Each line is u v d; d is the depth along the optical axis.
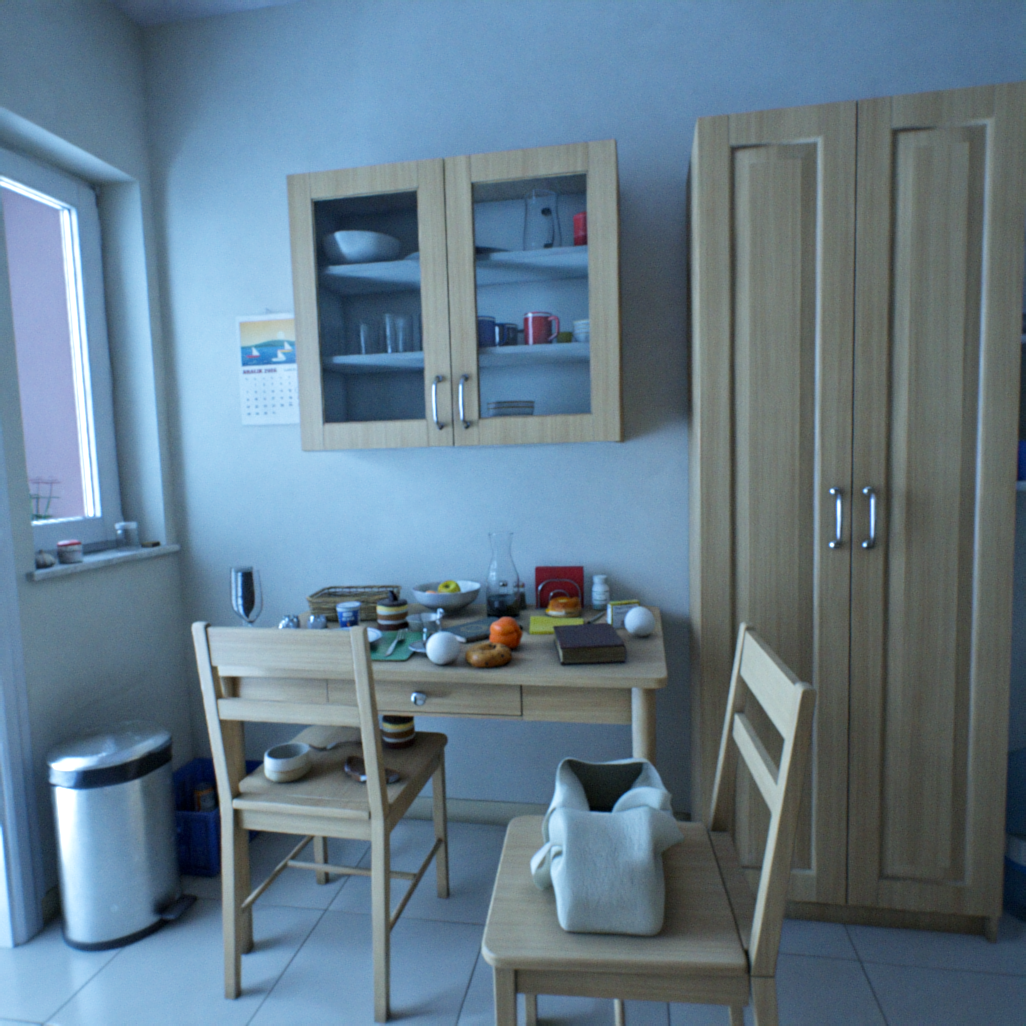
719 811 1.390
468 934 1.784
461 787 2.326
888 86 1.912
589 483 2.157
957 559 1.615
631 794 1.280
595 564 2.177
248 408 2.331
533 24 2.063
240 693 1.676
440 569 2.269
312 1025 1.511
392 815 1.568
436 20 2.112
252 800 1.575
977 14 1.859
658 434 2.107
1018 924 1.762
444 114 2.133
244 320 2.305
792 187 1.605
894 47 1.901
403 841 2.227
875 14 1.902
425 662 1.609
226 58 2.240
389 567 2.300
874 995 1.551
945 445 1.597
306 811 1.540
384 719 1.840
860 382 1.616
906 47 1.896
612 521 2.156
